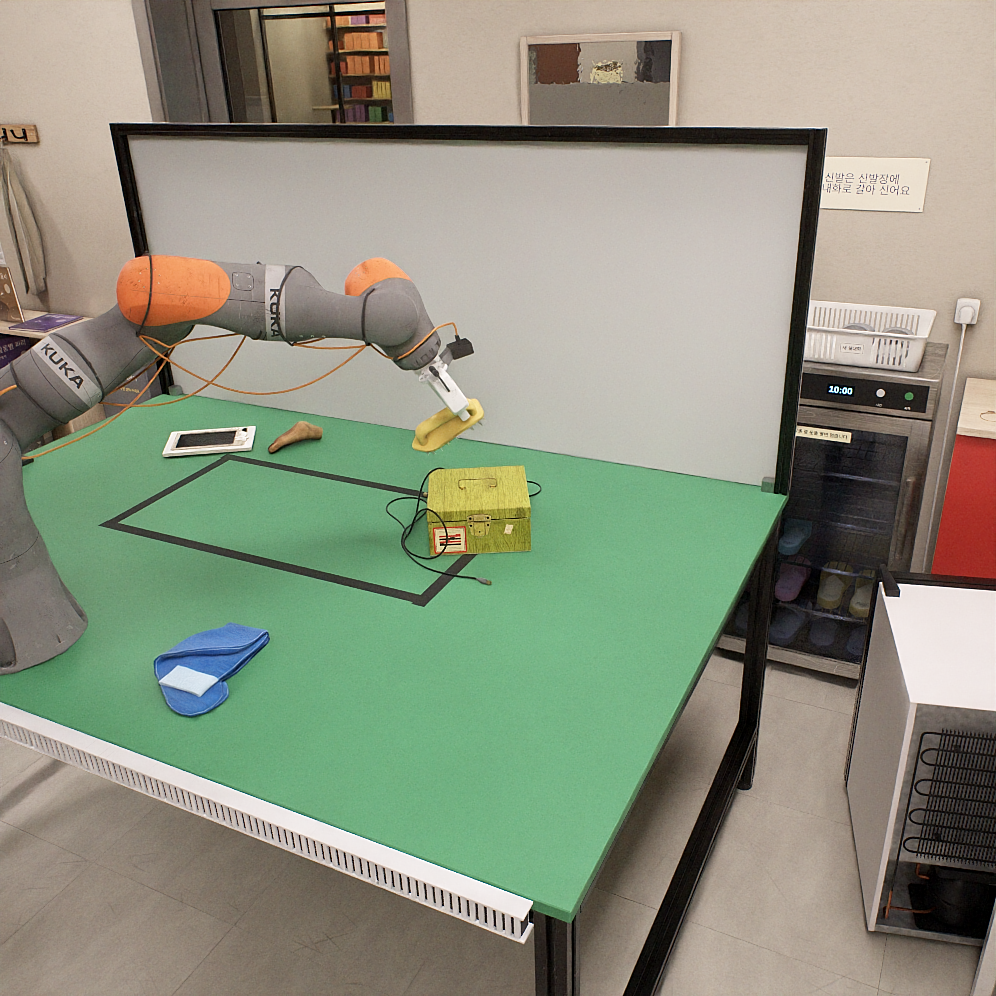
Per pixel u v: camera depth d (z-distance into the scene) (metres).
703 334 2.159
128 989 2.079
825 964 2.078
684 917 1.968
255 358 2.787
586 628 1.736
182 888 2.323
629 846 2.396
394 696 1.575
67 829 2.511
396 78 3.177
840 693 2.913
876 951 2.103
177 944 2.179
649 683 1.584
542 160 2.163
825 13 2.566
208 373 2.896
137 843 2.459
